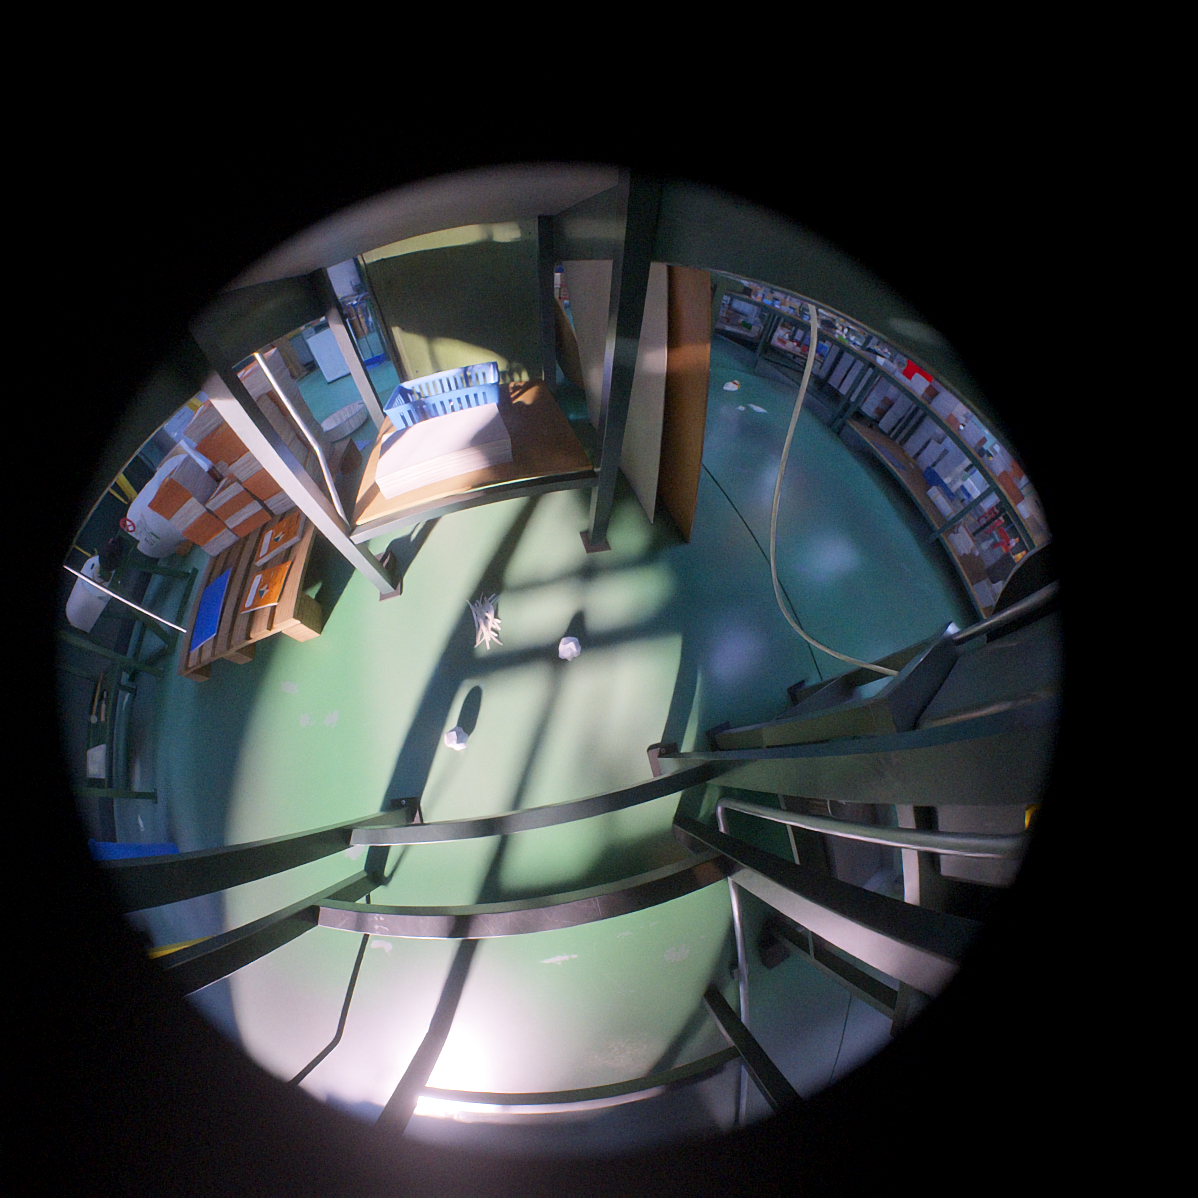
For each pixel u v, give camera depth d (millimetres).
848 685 521
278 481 359
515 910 365
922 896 124
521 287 545
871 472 1222
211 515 630
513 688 742
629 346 314
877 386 1196
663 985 474
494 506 942
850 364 1319
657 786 416
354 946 493
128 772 548
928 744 93
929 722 170
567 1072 348
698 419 455
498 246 360
